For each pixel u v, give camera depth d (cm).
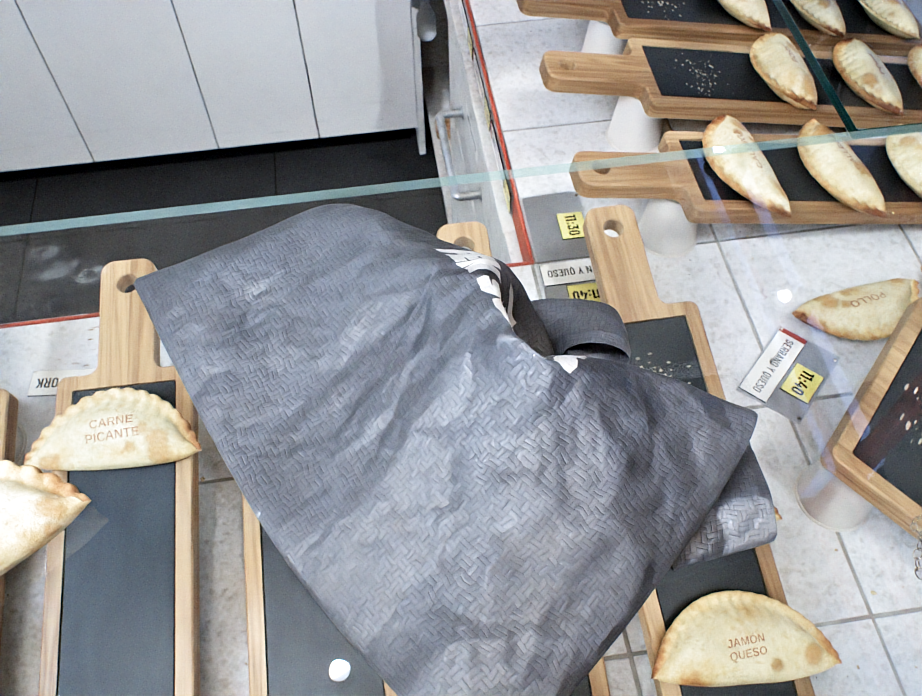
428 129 229.1
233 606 70.1
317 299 45.6
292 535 39.6
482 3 114.5
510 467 36.7
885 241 91.4
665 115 90.6
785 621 62.4
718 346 84.0
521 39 110.3
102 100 195.3
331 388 43.3
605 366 38.9
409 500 38.1
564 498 36.5
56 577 64.6
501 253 101.7
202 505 75.0
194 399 44.2
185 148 210.4
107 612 63.7
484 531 36.5
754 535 40.0
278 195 216.0
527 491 36.5
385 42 193.9
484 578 36.0
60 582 64.5
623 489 37.1
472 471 37.1
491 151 105.8
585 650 35.7
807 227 92.5
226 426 43.1
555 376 36.7
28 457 66.7
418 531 37.4
